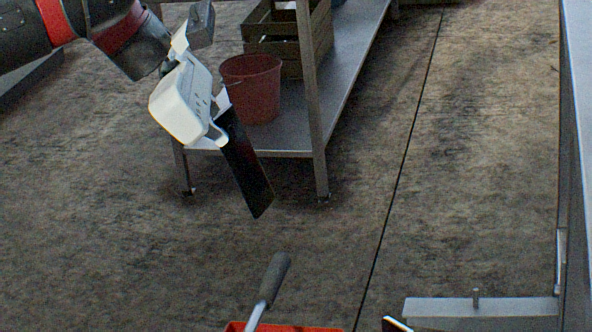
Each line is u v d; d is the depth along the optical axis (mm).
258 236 3324
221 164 3930
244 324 1247
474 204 3381
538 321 847
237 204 3575
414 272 2991
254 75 3647
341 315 2796
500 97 4302
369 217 3382
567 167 1139
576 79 768
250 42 4292
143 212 3564
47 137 4348
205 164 3943
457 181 3572
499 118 4082
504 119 4066
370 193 3560
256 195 1241
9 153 4191
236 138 1244
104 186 3805
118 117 4525
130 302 2946
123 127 4400
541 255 2981
